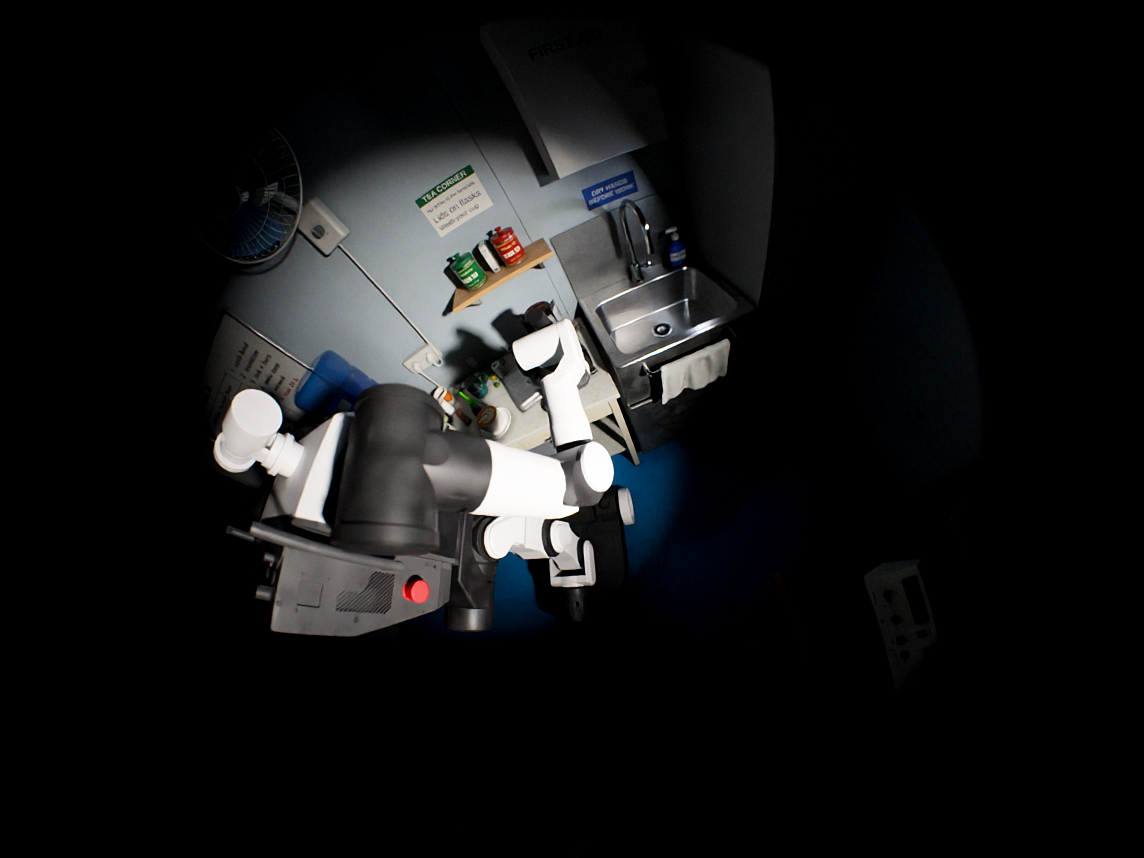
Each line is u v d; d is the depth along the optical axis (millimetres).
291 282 644
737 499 1219
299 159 358
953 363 404
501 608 1462
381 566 259
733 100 292
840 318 815
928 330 477
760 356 949
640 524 1377
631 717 941
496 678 1267
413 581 317
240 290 558
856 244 467
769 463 1214
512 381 1088
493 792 886
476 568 507
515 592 1477
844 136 232
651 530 1340
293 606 176
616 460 1594
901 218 373
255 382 868
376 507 172
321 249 574
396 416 209
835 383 1164
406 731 1239
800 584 917
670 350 827
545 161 573
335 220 537
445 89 362
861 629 676
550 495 331
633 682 1027
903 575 389
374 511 170
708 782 626
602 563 1212
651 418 1140
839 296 705
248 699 1504
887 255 521
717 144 442
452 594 471
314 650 1938
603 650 1156
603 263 942
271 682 1988
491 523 583
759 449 1266
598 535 1280
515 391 1052
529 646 1298
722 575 1100
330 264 663
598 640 1189
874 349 801
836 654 688
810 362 1069
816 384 1239
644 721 910
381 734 1273
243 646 1925
